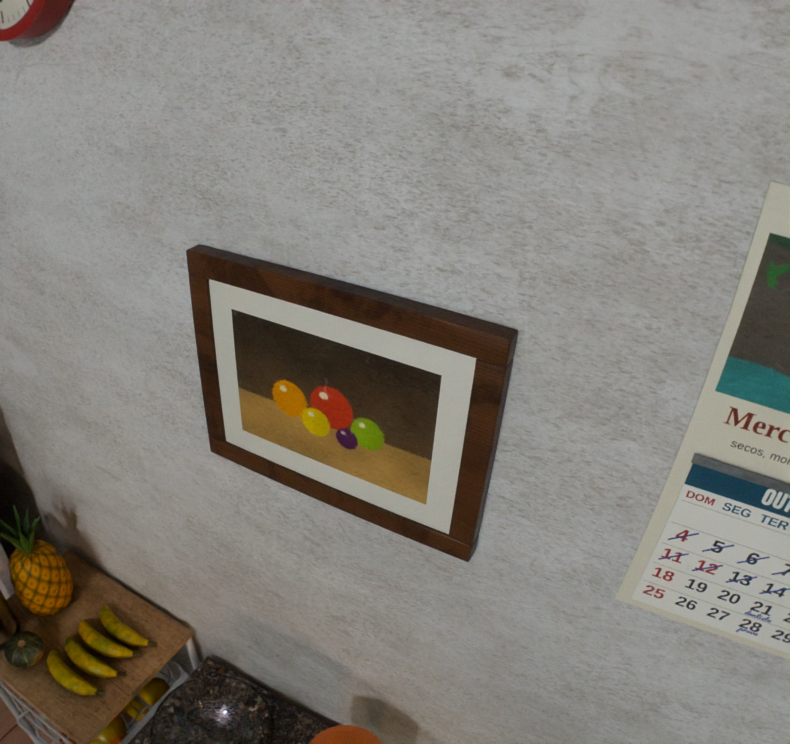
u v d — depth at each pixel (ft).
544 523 2.026
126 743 3.480
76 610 3.769
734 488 1.614
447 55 1.466
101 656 3.506
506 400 1.873
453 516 2.103
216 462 2.747
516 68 1.406
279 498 2.644
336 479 2.313
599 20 1.266
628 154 1.383
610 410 1.722
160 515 3.266
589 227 1.513
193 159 2.000
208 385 2.396
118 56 1.941
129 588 4.050
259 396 2.298
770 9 1.095
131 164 2.148
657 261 1.469
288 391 2.211
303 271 1.990
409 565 2.451
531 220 1.577
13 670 3.329
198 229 2.138
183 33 1.781
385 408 2.032
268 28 1.647
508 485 2.022
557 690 2.416
